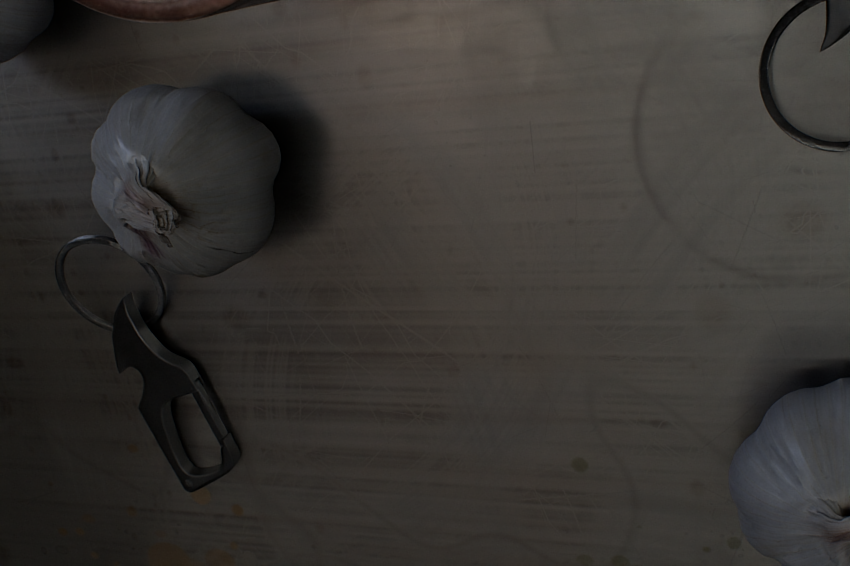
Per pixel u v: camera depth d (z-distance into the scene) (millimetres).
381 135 262
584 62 238
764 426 229
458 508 295
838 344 242
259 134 251
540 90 244
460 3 243
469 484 291
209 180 243
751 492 225
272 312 292
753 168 234
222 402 310
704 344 253
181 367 302
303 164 272
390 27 251
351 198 271
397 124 259
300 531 318
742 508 230
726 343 251
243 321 297
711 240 243
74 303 308
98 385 325
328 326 288
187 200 242
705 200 240
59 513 351
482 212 260
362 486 304
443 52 249
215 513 327
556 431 275
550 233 256
